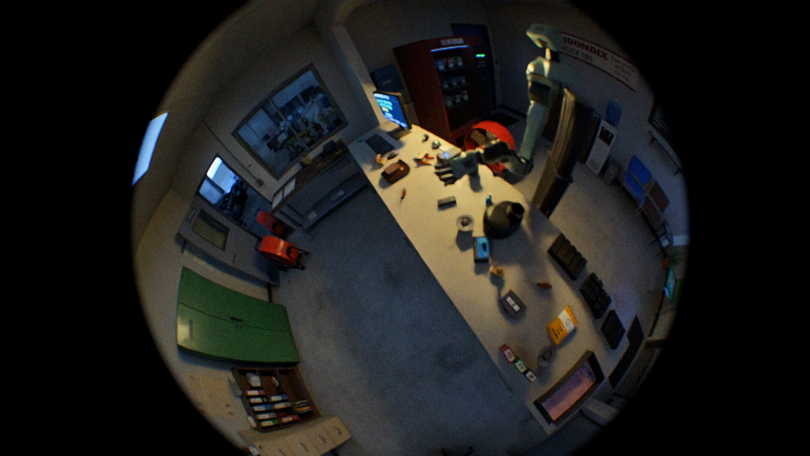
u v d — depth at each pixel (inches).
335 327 68.78
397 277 73.34
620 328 8.93
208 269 45.80
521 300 22.59
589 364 10.23
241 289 66.14
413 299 66.62
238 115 39.64
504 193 32.93
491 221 27.42
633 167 29.44
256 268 77.94
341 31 27.08
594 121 40.02
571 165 21.82
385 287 72.57
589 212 55.57
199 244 38.32
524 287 23.40
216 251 50.07
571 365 12.54
